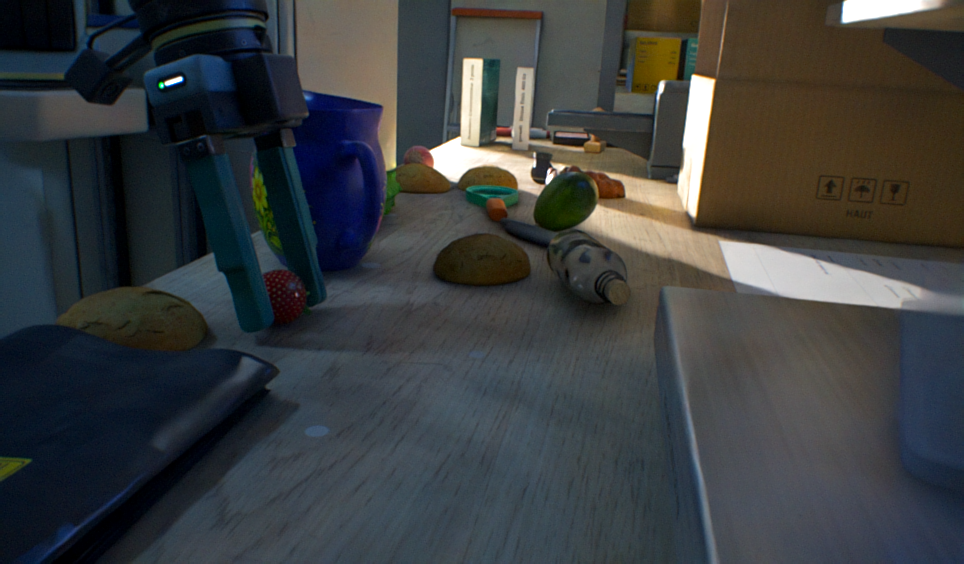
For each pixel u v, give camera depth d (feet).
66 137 2.667
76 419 0.994
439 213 2.657
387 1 3.521
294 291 1.495
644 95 5.498
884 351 1.107
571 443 1.127
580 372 1.380
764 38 2.431
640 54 5.642
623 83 7.004
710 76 3.162
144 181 3.417
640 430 1.178
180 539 0.871
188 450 1.025
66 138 2.669
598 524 0.937
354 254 1.908
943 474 0.775
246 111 1.396
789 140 2.510
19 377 1.104
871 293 1.957
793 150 2.516
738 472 0.759
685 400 0.916
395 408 1.207
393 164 3.814
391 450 1.082
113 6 3.253
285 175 1.549
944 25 1.943
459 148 4.444
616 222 2.657
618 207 2.926
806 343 1.122
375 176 1.689
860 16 1.949
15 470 0.861
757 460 0.784
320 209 1.794
